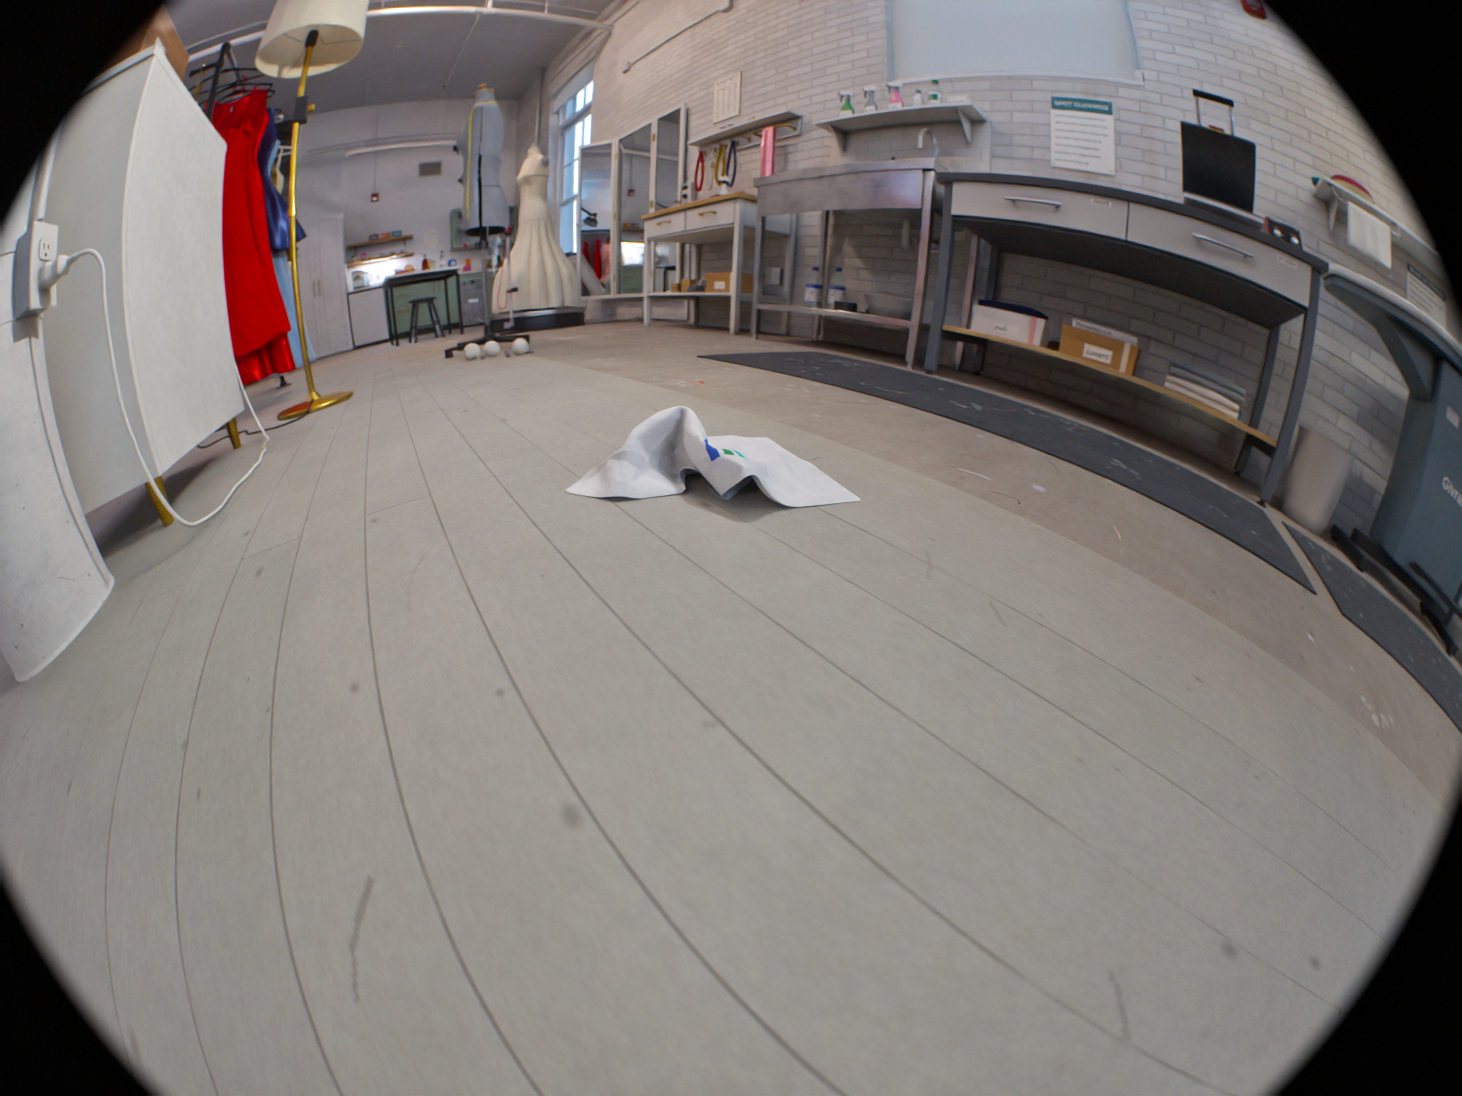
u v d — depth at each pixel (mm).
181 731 156
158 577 288
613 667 263
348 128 3319
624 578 343
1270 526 566
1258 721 180
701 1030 103
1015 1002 95
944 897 144
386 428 748
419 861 146
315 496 472
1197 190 644
